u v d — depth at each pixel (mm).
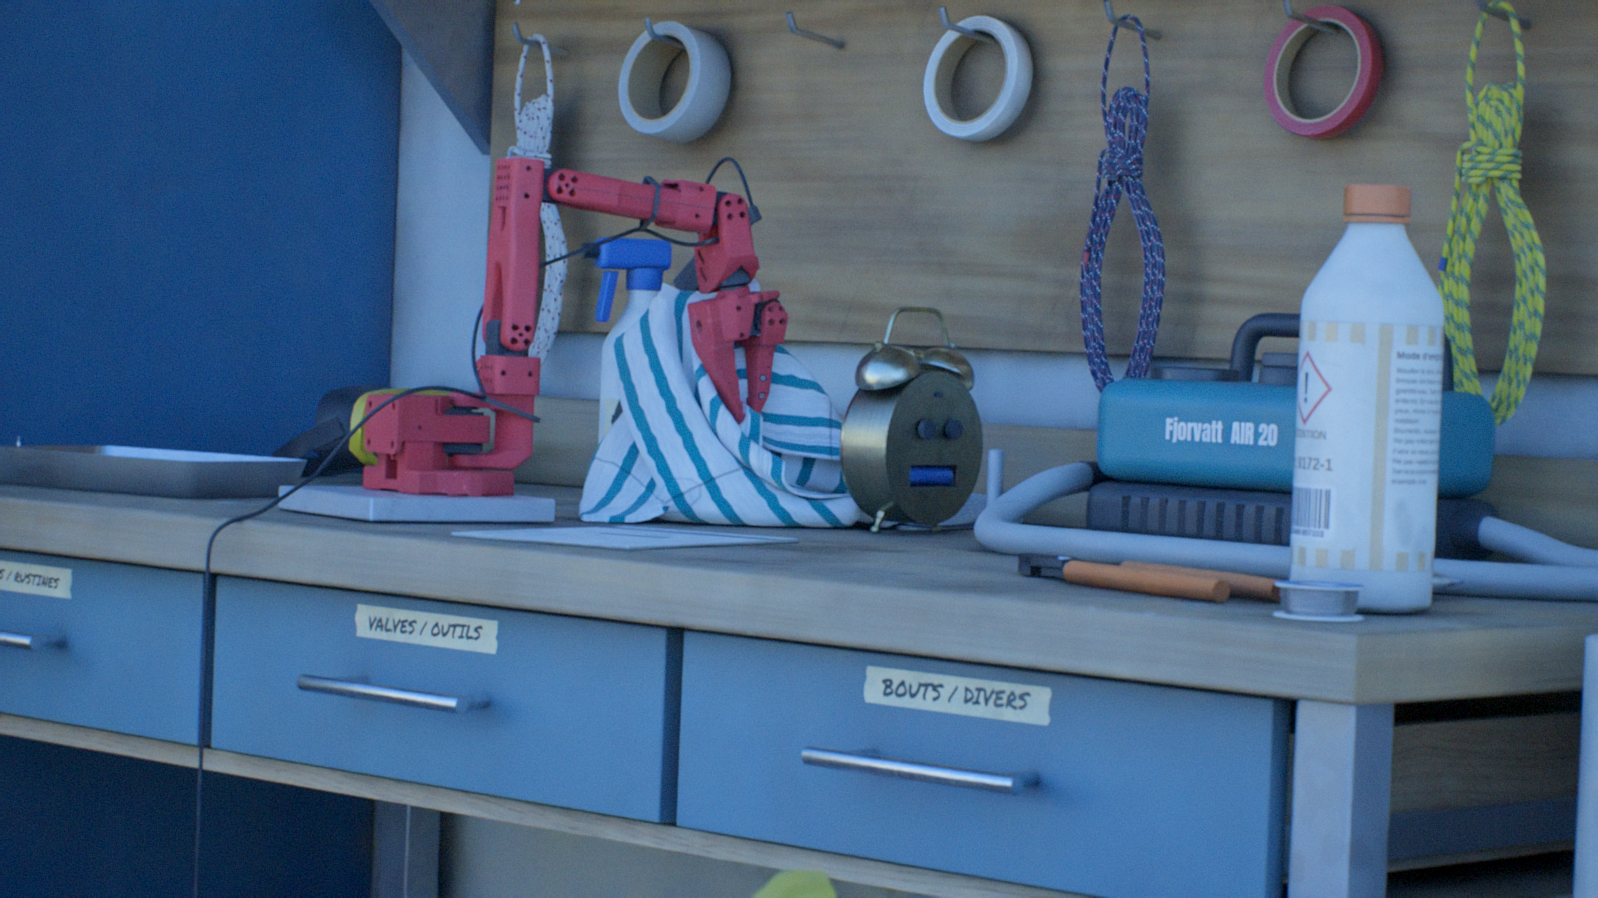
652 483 2988
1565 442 2849
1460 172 2843
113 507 2904
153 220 3560
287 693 2805
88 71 3501
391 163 3755
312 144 3685
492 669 2652
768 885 1559
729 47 3425
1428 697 2168
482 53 3645
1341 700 2126
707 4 3444
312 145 3686
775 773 2465
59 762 3517
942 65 3222
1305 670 2142
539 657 2619
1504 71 2866
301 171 3678
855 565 2541
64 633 2994
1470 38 2887
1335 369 2257
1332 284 2265
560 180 2932
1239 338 2895
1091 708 2286
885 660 2400
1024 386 3210
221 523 2810
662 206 2958
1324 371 2262
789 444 3018
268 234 3654
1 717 3086
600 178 2935
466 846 3688
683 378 2999
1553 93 2837
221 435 3627
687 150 3460
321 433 3442
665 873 3500
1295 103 2998
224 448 3630
